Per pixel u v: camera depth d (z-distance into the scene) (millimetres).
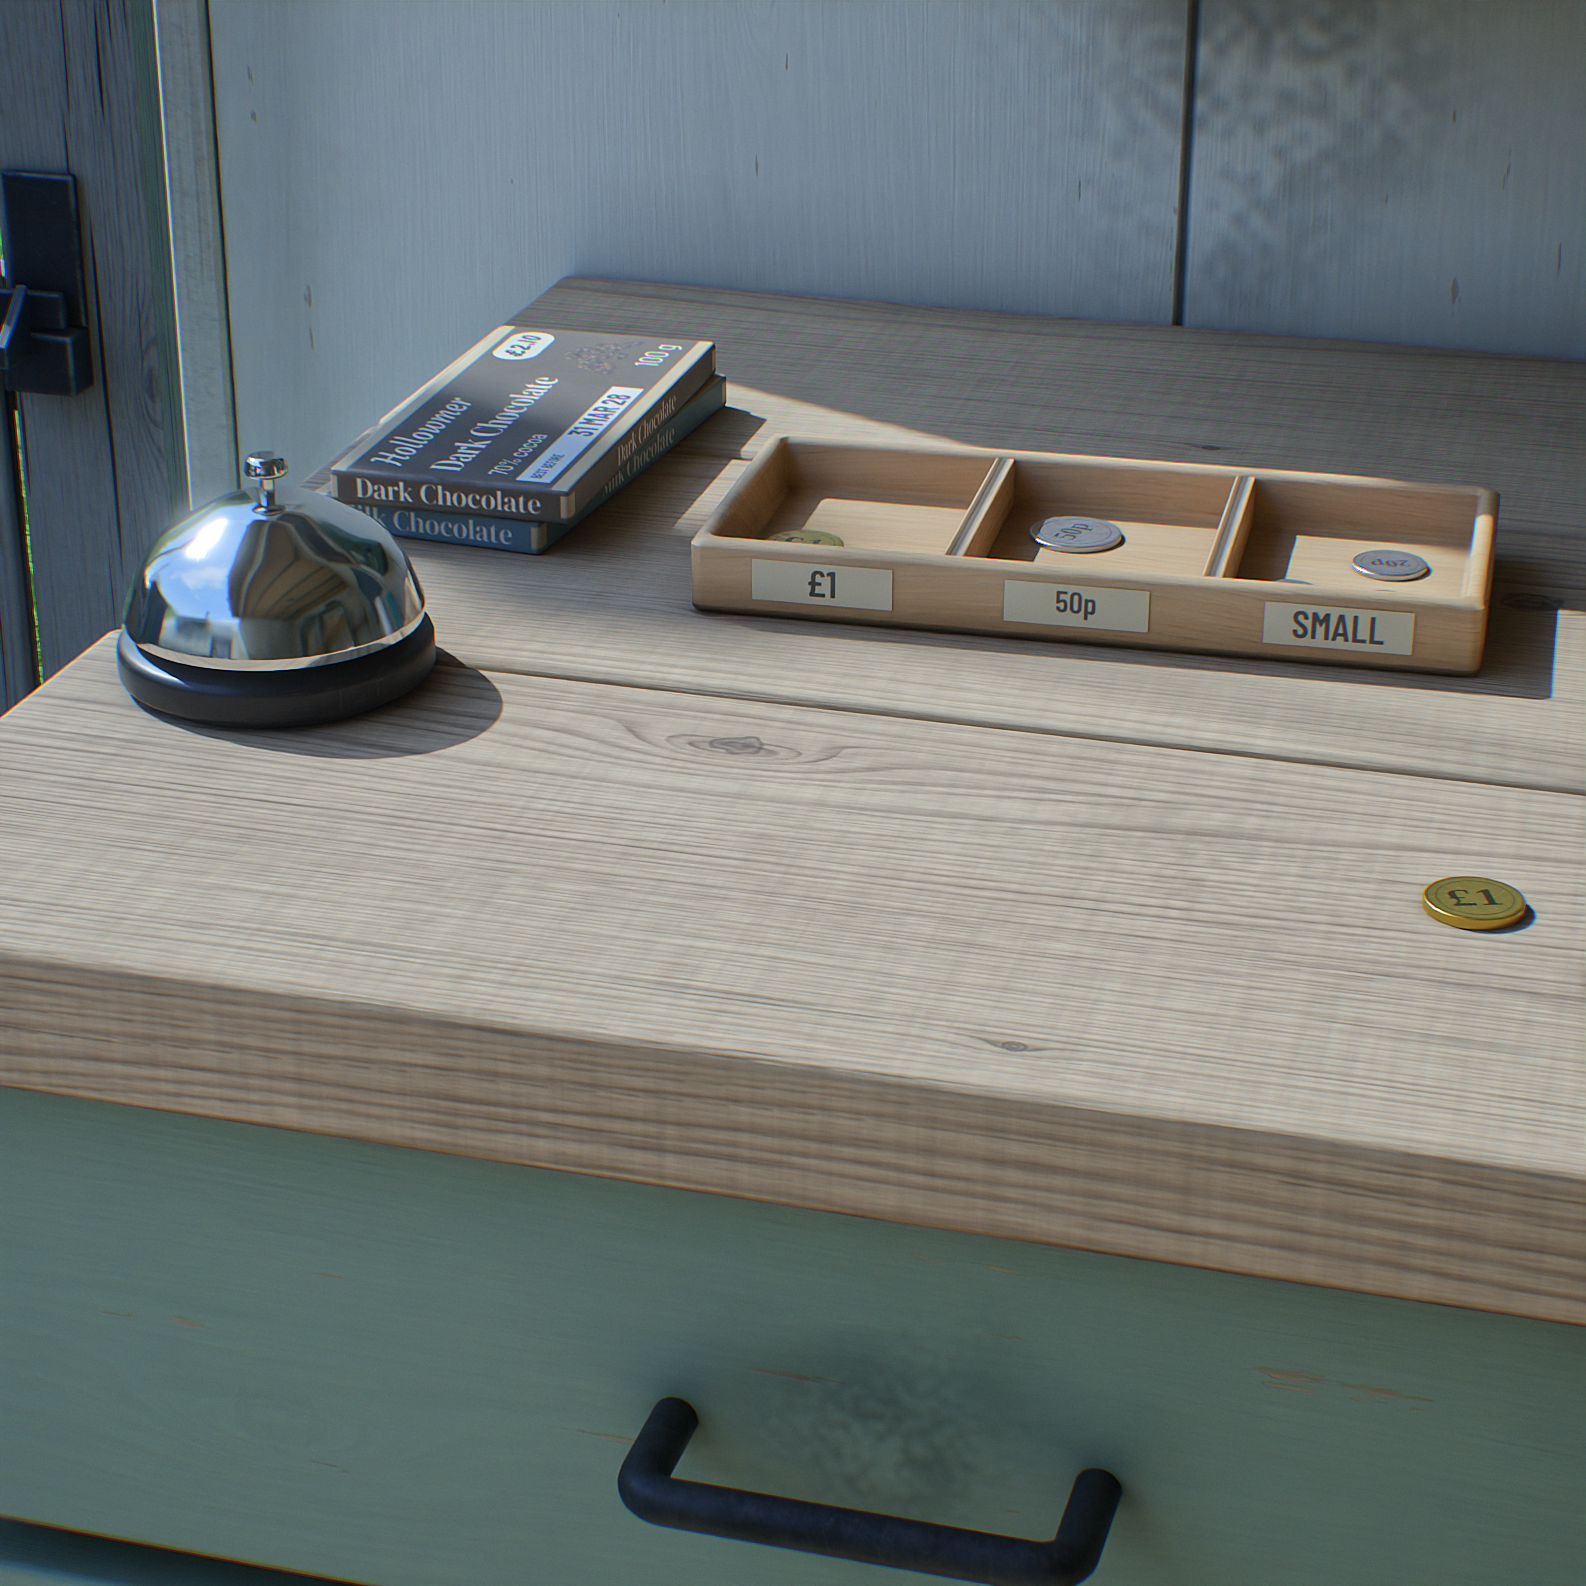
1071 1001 752
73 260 1641
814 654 938
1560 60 1158
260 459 896
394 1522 833
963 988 758
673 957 771
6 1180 824
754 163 1252
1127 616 936
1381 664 926
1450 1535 750
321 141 1297
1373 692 914
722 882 807
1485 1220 696
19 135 1629
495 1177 783
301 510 898
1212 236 1215
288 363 1338
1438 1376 735
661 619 962
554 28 1253
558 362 1110
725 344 1204
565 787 856
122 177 1623
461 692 913
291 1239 807
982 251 1241
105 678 921
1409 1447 744
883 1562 750
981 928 785
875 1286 766
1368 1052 731
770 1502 757
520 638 948
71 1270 830
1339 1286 713
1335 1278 711
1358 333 1215
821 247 1258
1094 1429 765
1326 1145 700
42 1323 839
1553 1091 716
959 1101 720
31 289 1654
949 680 921
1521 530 1033
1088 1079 720
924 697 910
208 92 1301
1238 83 1191
